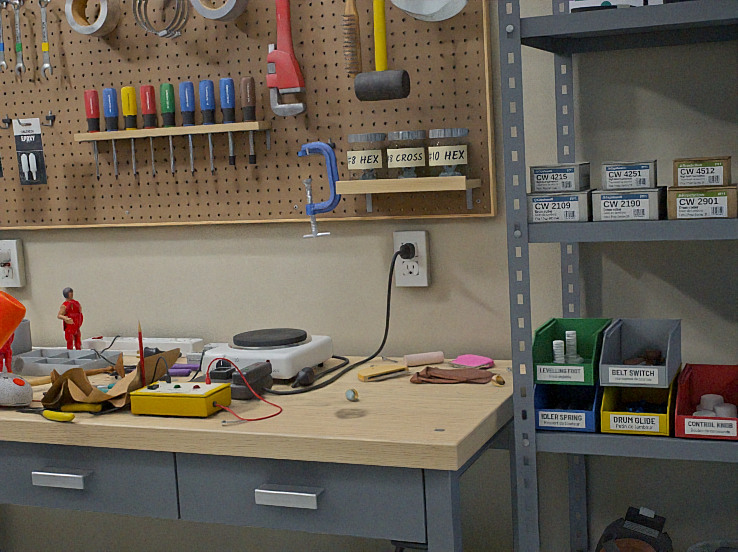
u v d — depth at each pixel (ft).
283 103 7.532
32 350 8.583
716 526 6.871
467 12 6.955
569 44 6.652
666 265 6.776
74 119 8.211
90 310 8.494
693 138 6.615
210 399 6.064
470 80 7.006
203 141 7.813
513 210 5.614
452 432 5.476
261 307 7.911
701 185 5.335
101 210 8.226
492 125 7.036
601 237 5.470
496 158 7.098
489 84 6.975
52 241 8.546
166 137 7.925
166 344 7.956
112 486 6.270
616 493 7.089
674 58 6.595
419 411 5.943
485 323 7.276
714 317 6.707
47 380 7.013
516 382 5.731
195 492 6.056
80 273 8.484
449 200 7.167
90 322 8.509
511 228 5.631
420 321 7.452
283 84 7.318
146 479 6.172
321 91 7.412
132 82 7.974
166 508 6.146
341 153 7.416
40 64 8.262
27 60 8.303
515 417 5.758
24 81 8.340
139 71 7.949
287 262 7.781
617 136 6.785
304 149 7.254
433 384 6.589
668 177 6.701
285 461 5.810
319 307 7.732
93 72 8.091
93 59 8.076
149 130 7.743
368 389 6.550
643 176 5.438
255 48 7.558
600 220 5.498
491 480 7.408
